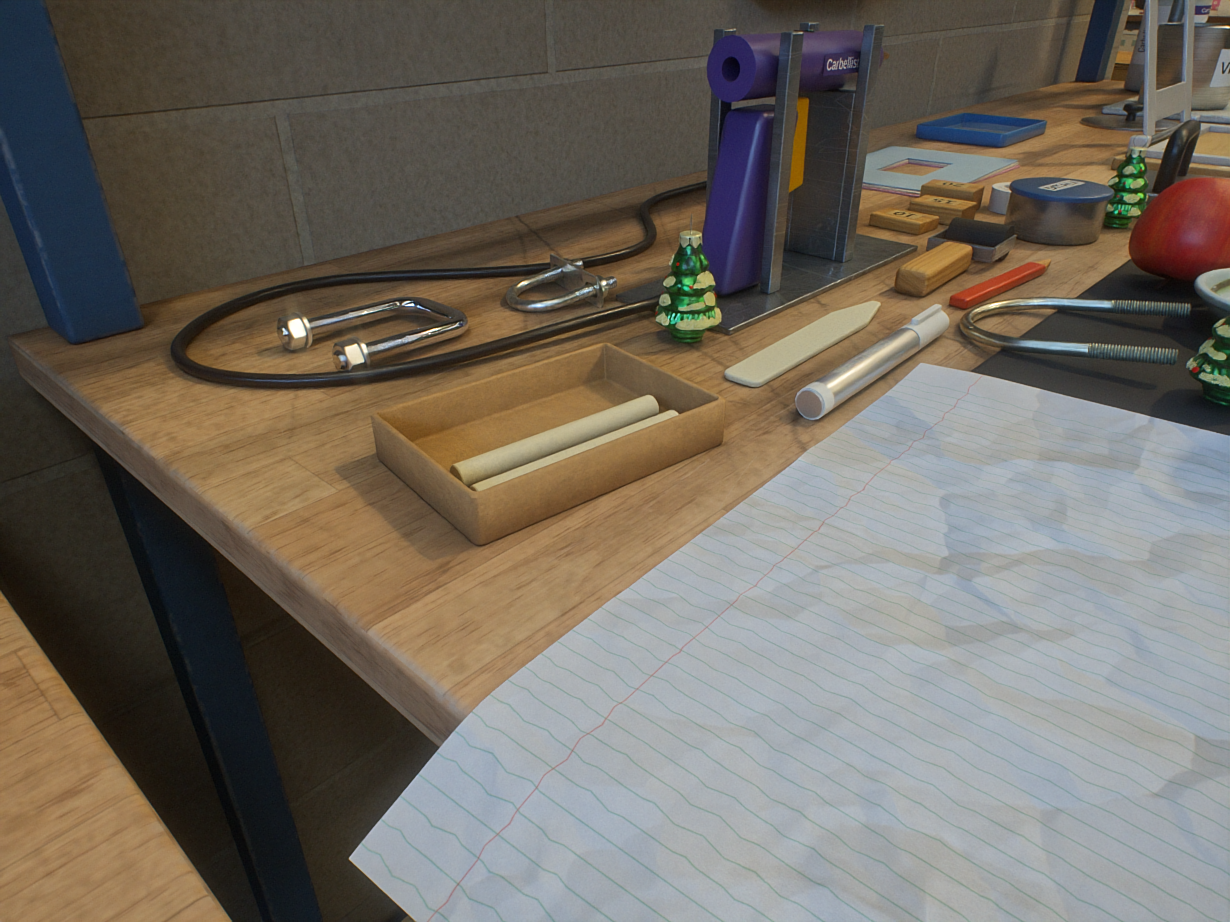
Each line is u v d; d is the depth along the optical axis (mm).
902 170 881
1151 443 362
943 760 221
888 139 1043
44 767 221
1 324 501
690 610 273
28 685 247
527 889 195
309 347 469
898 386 419
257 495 336
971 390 408
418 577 290
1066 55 1576
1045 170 876
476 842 208
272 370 442
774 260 523
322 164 609
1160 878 193
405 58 628
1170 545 304
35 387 479
